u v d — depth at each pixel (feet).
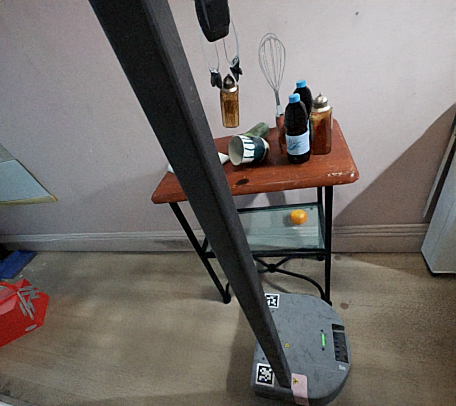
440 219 2.851
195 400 2.965
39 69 2.886
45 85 3.020
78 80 2.882
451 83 2.163
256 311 1.288
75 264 5.623
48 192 4.584
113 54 2.590
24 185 4.562
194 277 4.405
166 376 3.261
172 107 0.573
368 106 2.432
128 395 3.209
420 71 2.149
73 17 2.420
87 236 5.424
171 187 2.286
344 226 3.628
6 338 4.329
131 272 4.934
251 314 1.329
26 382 3.734
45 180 4.371
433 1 1.835
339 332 2.789
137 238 5.000
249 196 3.618
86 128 3.357
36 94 3.139
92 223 5.065
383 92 2.320
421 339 2.825
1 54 2.853
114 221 4.841
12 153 4.042
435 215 2.964
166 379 3.233
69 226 5.351
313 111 1.842
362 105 2.437
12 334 4.338
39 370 3.828
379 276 3.515
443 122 2.394
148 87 0.551
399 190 3.025
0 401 1.735
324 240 2.709
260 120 2.764
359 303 3.308
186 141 0.632
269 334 1.492
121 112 3.066
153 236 4.848
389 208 3.247
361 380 2.690
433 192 2.836
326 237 2.419
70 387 3.494
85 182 4.178
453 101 2.255
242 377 3.017
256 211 3.446
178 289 4.298
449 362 2.608
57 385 3.568
